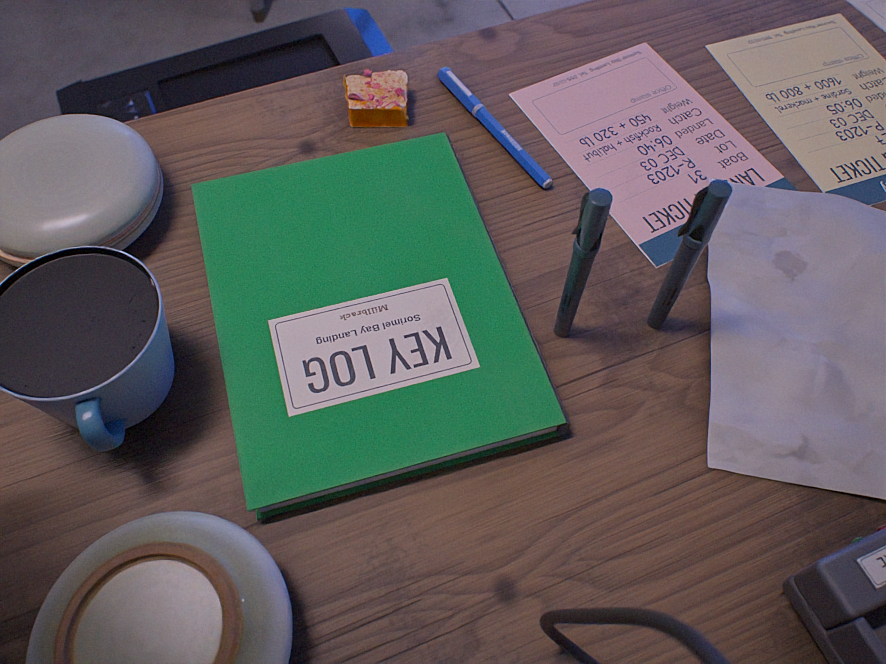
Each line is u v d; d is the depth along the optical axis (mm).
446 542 431
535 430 447
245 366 467
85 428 389
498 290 499
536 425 449
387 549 429
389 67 638
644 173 578
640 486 450
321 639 404
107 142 523
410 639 404
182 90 1156
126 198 504
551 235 547
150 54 1949
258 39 1205
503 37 660
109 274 434
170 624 363
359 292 496
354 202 536
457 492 447
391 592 417
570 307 470
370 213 531
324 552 427
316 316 486
